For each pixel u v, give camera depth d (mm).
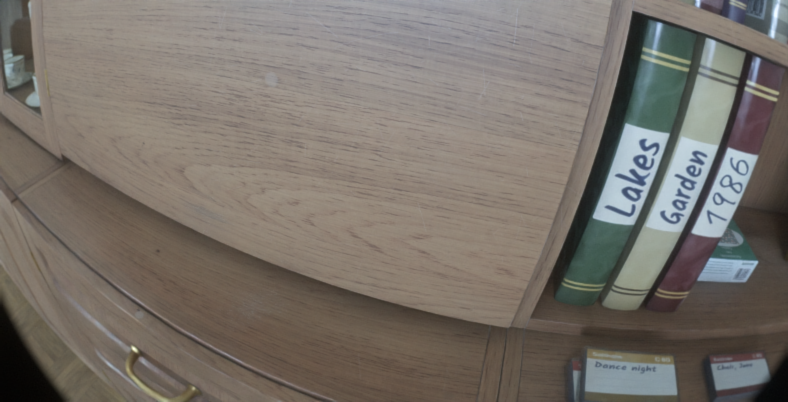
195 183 389
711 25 243
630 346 341
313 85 314
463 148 300
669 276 350
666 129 306
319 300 388
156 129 381
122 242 389
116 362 446
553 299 395
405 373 315
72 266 326
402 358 332
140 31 345
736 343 308
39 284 479
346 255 365
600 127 291
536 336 365
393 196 329
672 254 355
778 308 322
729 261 388
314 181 344
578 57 258
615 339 354
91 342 470
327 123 322
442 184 314
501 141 291
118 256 366
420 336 360
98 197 450
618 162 328
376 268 361
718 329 320
